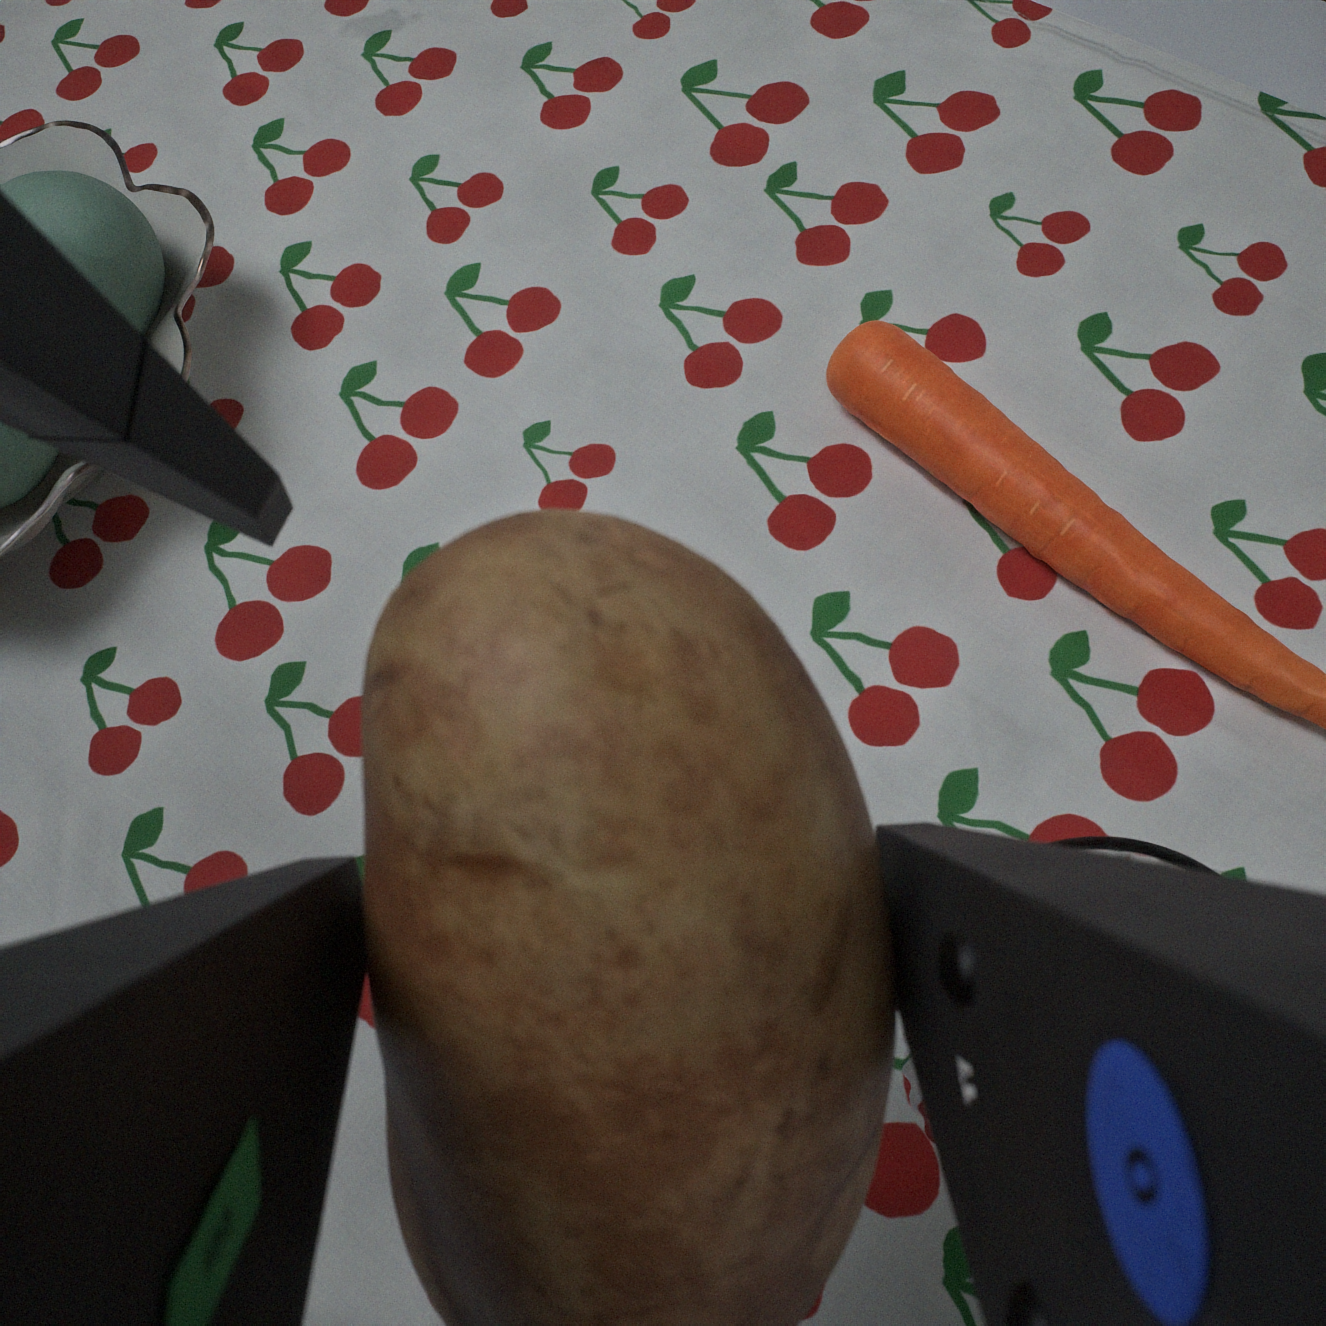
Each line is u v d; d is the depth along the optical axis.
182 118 0.488
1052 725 0.337
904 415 0.358
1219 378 0.377
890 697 0.346
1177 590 0.327
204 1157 0.071
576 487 0.389
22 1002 0.059
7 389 0.105
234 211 0.462
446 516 0.391
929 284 0.406
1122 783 0.327
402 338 0.425
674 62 0.467
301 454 0.409
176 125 0.487
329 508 0.398
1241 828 0.318
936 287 0.405
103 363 0.102
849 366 0.365
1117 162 0.419
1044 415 0.379
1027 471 0.342
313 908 0.099
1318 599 0.343
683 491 0.384
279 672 0.374
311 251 0.448
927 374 0.356
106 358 0.102
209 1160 0.072
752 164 0.439
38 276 0.098
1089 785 0.328
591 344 0.413
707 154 0.444
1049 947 0.070
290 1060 0.090
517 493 0.391
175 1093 0.067
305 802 0.354
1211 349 0.382
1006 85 0.441
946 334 0.397
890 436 0.366
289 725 0.366
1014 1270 0.080
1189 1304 0.054
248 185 0.467
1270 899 0.068
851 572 0.364
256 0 0.514
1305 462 0.361
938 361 0.361
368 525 0.393
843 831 0.095
